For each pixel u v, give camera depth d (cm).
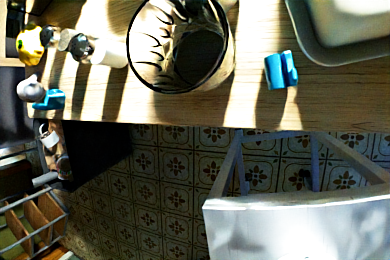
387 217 16.5
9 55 93.5
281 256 23.9
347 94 15.2
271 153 85.9
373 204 17.5
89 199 152.2
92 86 29.8
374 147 63.2
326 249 20.7
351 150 33.2
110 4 26.2
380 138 61.6
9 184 172.2
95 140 92.4
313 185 61.8
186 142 105.2
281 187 85.2
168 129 109.0
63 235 181.8
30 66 38.4
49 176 86.2
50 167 89.1
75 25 30.1
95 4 27.5
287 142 81.9
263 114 19.4
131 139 121.8
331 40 13.2
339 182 72.1
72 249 186.2
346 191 21.5
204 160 101.9
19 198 181.4
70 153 77.0
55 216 176.3
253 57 19.0
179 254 118.6
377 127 14.0
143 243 132.0
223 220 27.5
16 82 100.5
